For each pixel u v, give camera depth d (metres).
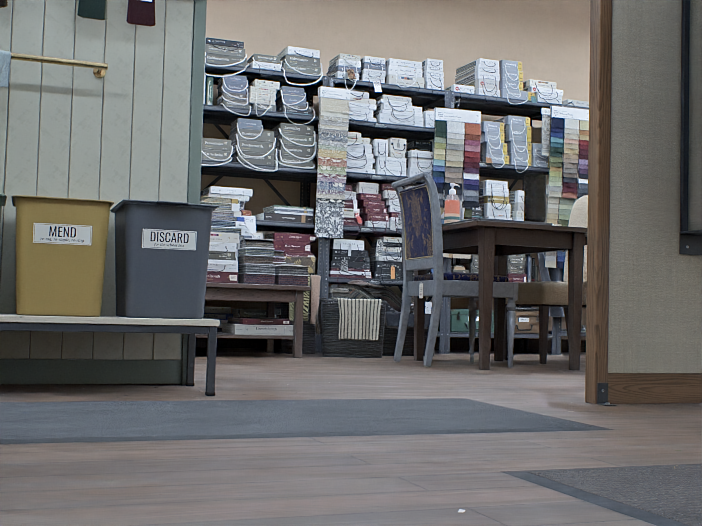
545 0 7.485
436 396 3.094
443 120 6.424
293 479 1.508
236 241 5.244
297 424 2.196
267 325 5.354
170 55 3.304
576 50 7.570
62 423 2.101
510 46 7.356
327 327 5.573
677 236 3.099
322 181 6.129
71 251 2.809
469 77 6.794
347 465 1.659
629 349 3.016
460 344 7.087
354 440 1.984
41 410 2.345
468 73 6.807
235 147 6.065
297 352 5.342
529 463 1.736
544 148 6.748
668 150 3.100
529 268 6.770
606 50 3.022
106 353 3.188
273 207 6.126
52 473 1.505
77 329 2.779
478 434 2.138
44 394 2.811
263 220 6.043
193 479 1.485
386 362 5.122
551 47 7.488
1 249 3.087
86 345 3.166
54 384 3.169
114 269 3.208
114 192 3.218
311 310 5.873
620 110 3.039
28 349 3.101
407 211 5.110
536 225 4.719
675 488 1.490
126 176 3.234
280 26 6.698
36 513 1.216
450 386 3.538
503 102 6.857
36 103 3.140
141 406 2.500
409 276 5.170
